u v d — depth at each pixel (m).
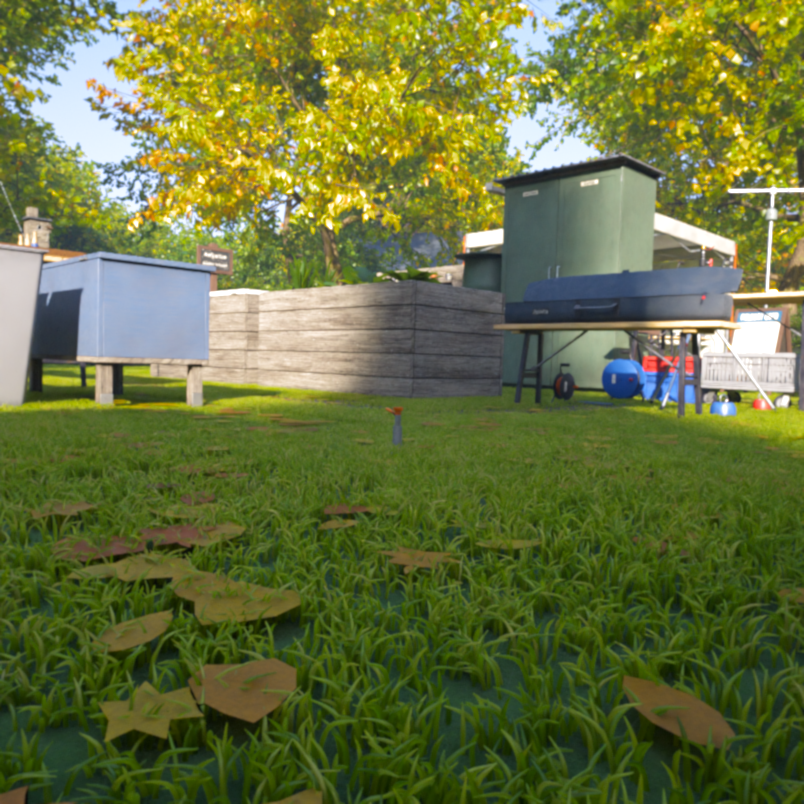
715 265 11.522
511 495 1.204
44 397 3.109
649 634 0.653
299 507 1.050
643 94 16.823
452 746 0.453
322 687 0.528
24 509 0.991
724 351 11.445
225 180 18.929
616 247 5.774
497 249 11.912
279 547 0.868
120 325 2.907
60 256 3.959
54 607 0.635
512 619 0.628
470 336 4.480
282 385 5.028
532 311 3.909
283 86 23.005
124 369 8.419
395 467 1.418
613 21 16.941
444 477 1.334
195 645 0.554
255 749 0.416
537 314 3.885
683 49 14.482
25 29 20.795
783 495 1.227
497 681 0.518
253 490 1.214
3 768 0.401
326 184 19.218
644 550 0.812
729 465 1.597
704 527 0.991
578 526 0.980
